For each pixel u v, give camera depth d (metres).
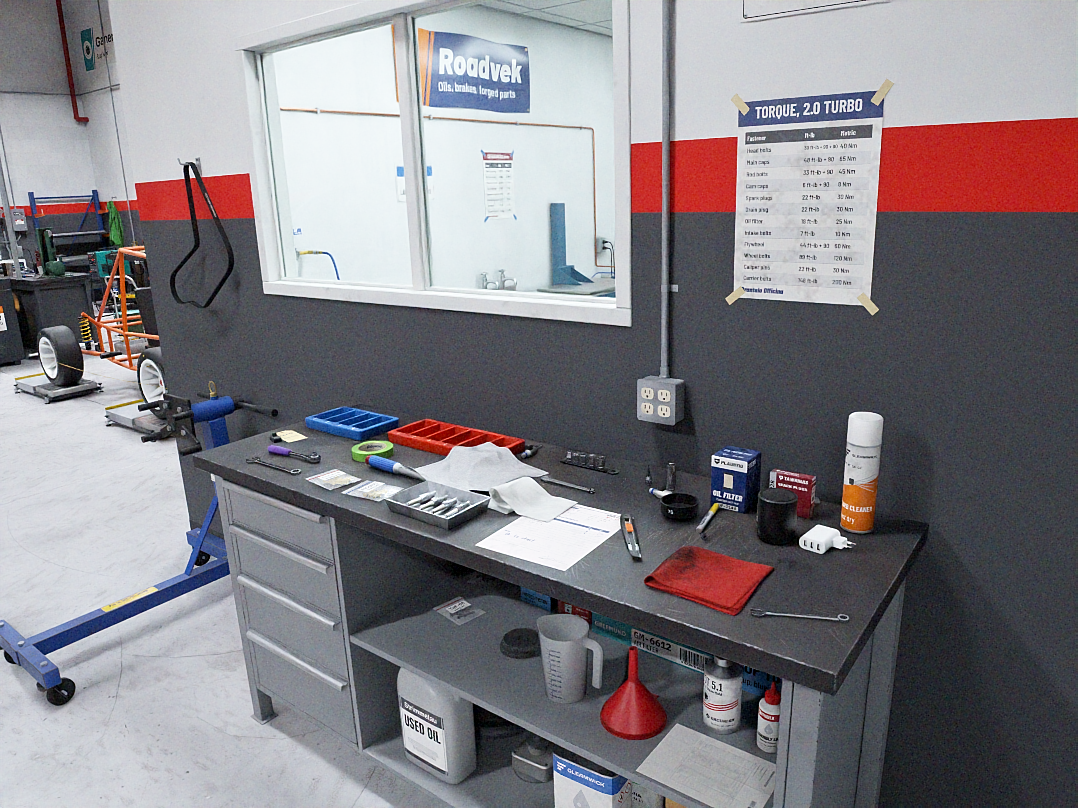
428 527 1.647
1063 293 1.355
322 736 2.330
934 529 1.591
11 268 8.598
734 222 1.703
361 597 1.980
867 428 1.481
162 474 4.639
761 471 1.804
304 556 1.976
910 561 1.459
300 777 2.163
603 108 5.827
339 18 2.297
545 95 5.259
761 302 1.708
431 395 2.443
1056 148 1.310
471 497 1.750
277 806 2.058
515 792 1.893
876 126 1.479
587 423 2.087
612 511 1.695
